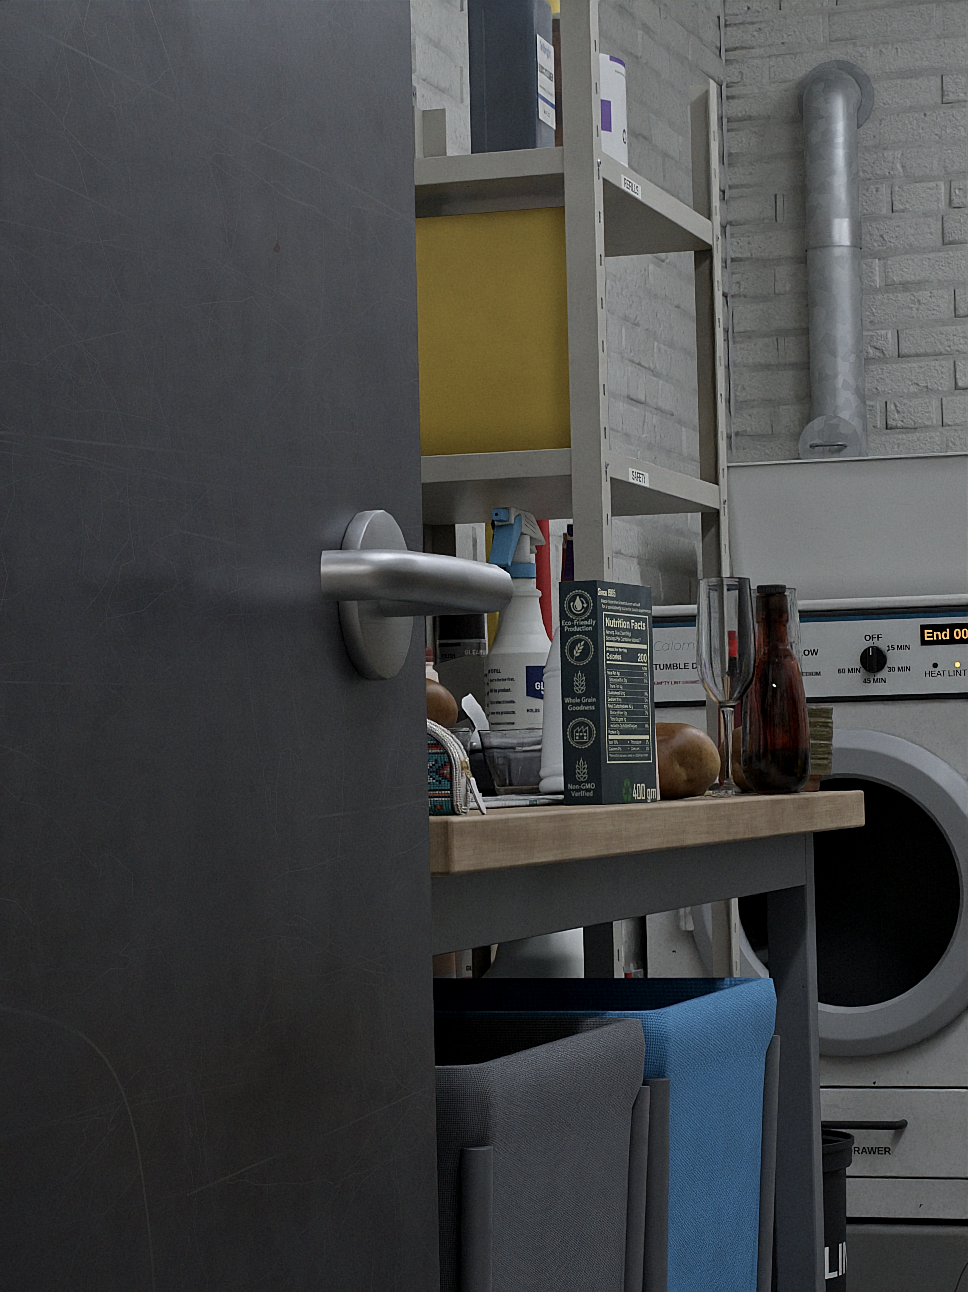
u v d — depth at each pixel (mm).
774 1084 3162
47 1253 971
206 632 1104
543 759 3216
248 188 1155
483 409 3816
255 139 1163
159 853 1060
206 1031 1092
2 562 959
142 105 1068
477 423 3818
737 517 5454
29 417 980
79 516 1011
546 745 3214
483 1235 2276
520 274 3807
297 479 1191
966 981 5169
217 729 1111
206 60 1122
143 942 1046
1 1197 944
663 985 3203
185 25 1105
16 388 972
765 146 6224
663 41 5834
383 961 1261
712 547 4291
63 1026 987
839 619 5279
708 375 4300
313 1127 1184
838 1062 5272
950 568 5361
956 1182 5207
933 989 5185
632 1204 2680
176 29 1098
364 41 1277
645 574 5574
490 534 4511
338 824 1219
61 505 999
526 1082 2364
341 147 1248
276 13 1187
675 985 3199
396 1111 1269
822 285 6059
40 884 976
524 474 3730
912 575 5379
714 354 4298
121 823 1033
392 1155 1263
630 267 5544
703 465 4298
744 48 6241
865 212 6155
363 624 1230
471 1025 2739
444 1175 2292
